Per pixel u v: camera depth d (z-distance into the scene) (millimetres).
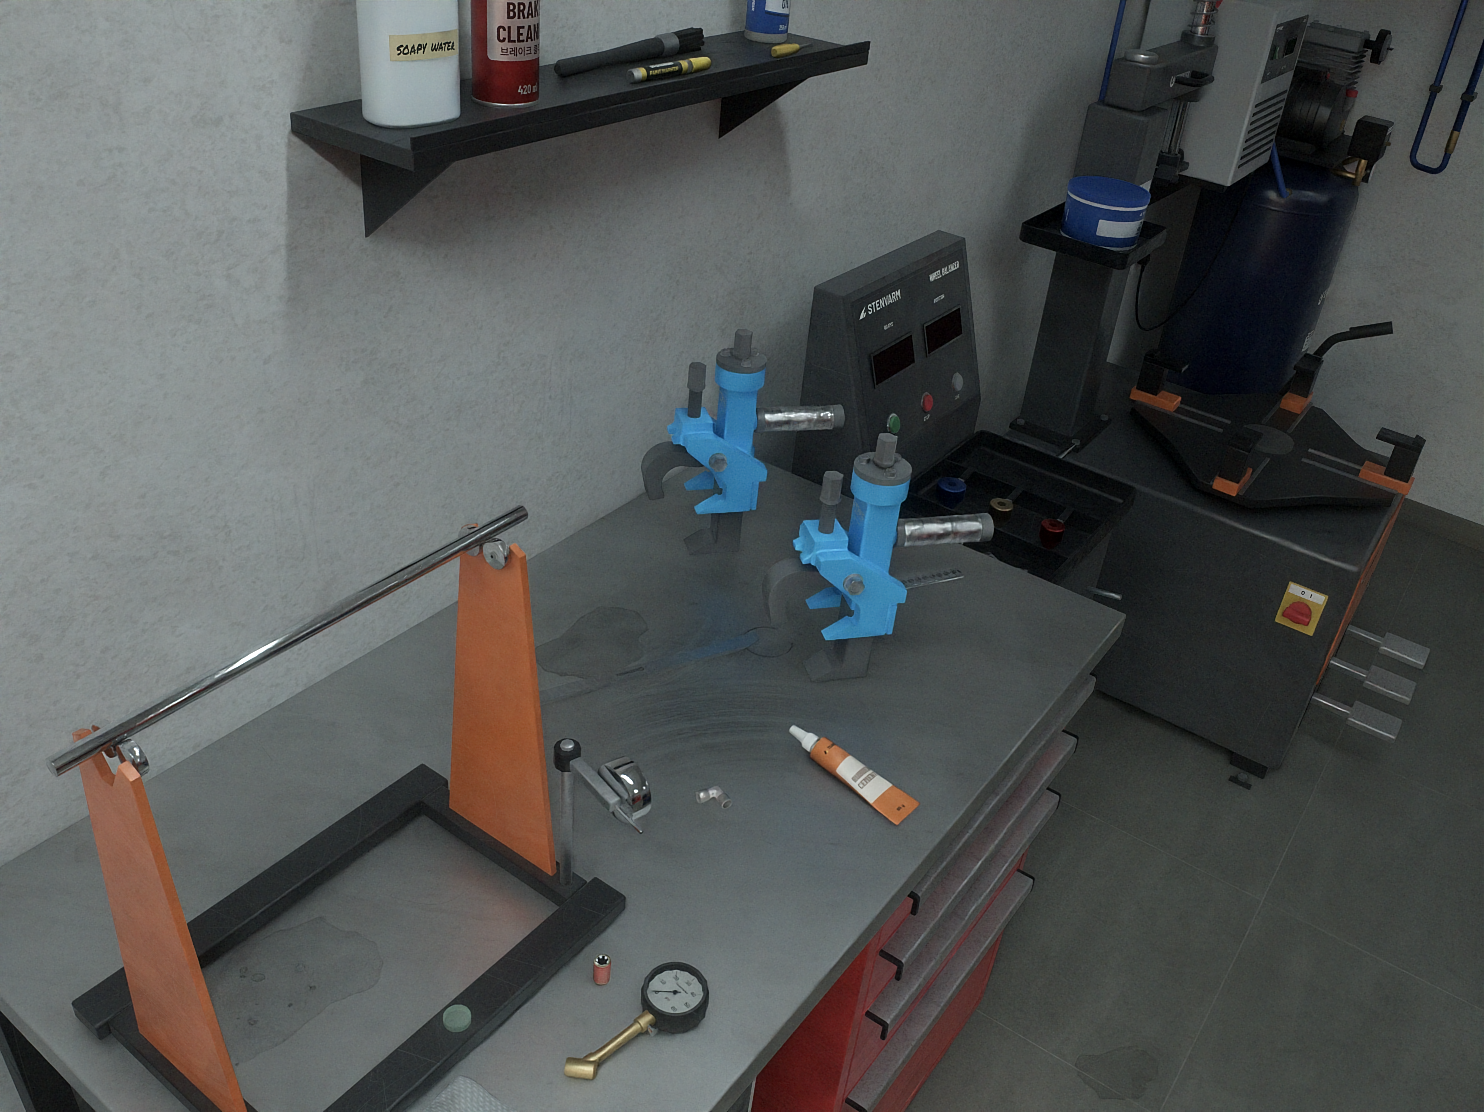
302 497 1320
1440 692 3098
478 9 1151
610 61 1367
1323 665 2615
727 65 1437
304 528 1339
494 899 1193
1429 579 3561
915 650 1588
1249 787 2730
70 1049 1013
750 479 1659
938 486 2030
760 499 1871
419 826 1263
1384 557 3645
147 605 1206
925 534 1439
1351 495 2572
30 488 1057
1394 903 2475
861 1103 1576
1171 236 3734
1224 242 3342
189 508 1205
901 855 1287
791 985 1139
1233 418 2839
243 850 1214
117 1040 1025
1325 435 2809
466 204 1354
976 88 2269
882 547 1424
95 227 1017
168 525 1192
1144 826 2610
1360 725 2659
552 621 1574
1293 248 3265
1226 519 2567
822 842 1294
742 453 1642
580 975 1128
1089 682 1700
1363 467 2629
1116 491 2116
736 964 1154
